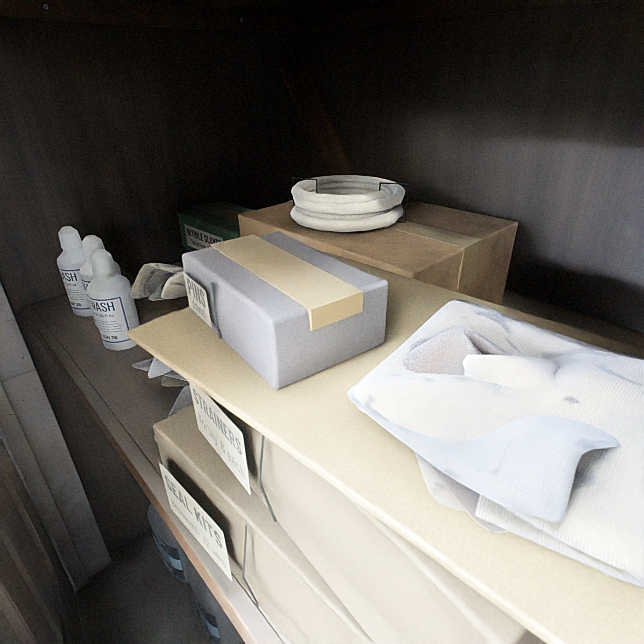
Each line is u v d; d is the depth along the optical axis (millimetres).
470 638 205
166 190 1128
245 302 328
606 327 881
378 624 291
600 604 197
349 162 1239
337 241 662
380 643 289
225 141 1188
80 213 1016
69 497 1209
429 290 472
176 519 521
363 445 279
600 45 764
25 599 761
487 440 245
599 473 221
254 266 380
